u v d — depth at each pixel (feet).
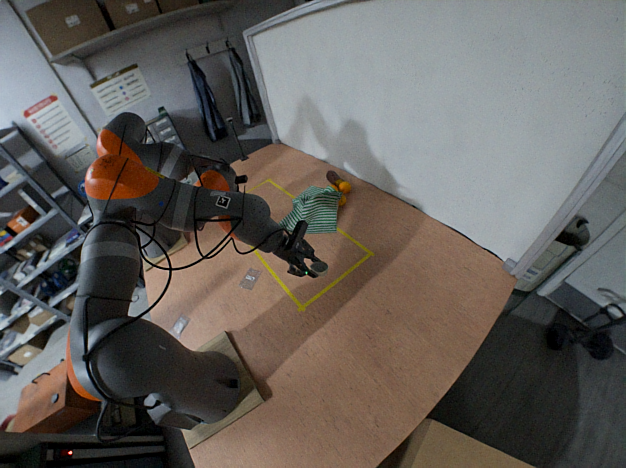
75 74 3.526
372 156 3.535
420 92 2.194
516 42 1.173
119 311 1.311
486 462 1.553
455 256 2.600
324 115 3.855
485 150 1.959
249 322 2.530
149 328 1.191
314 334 2.309
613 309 2.604
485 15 1.211
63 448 1.699
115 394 0.927
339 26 2.405
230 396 1.817
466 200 2.504
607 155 0.977
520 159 1.670
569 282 3.289
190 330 2.555
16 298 4.520
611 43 0.726
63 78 3.408
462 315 2.083
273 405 1.854
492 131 1.785
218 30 4.852
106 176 1.292
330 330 2.309
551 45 0.997
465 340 1.900
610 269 2.501
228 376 1.911
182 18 4.052
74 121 4.038
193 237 3.811
